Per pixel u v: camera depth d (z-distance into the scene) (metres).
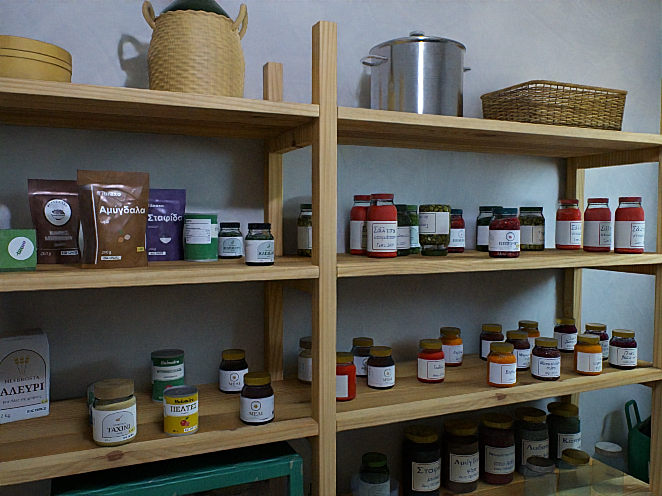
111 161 1.387
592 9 1.987
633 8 2.065
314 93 1.202
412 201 1.731
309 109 1.170
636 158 1.724
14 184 1.307
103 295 1.394
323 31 1.174
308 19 1.572
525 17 1.871
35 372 1.230
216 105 1.094
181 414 1.136
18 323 1.323
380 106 1.426
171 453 1.090
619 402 2.129
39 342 1.238
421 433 1.639
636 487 1.722
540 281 1.948
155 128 1.337
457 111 1.416
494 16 1.821
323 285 1.200
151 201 1.316
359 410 1.292
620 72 2.054
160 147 1.431
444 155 1.770
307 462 1.631
